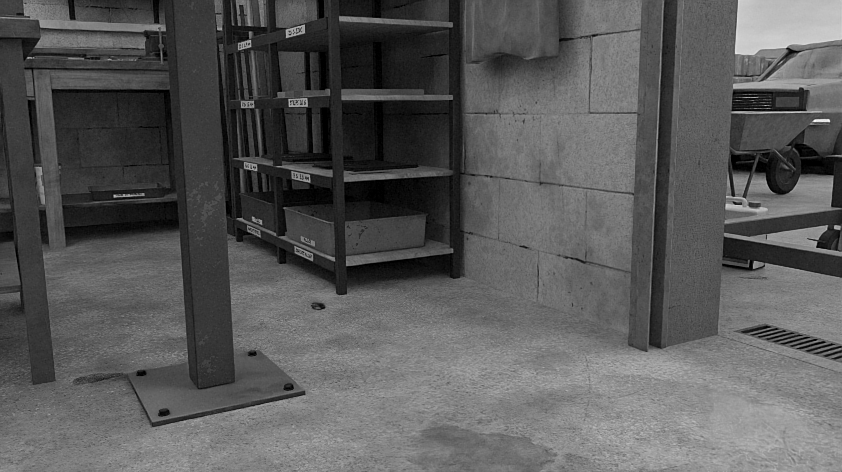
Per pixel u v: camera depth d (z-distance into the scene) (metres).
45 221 4.082
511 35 2.296
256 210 3.409
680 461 1.365
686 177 1.958
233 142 3.614
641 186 1.935
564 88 2.269
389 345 2.053
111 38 4.212
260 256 3.324
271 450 1.427
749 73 8.553
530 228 2.483
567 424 1.530
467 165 2.780
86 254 3.414
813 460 1.364
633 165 2.053
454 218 2.806
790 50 8.281
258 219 3.402
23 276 1.738
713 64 1.947
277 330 2.204
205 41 1.602
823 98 6.503
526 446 1.432
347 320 2.301
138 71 3.654
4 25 1.625
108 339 2.134
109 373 1.856
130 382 1.775
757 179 6.540
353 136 3.638
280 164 3.091
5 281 1.819
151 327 2.248
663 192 1.940
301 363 1.915
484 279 2.752
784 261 2.127
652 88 1.870
